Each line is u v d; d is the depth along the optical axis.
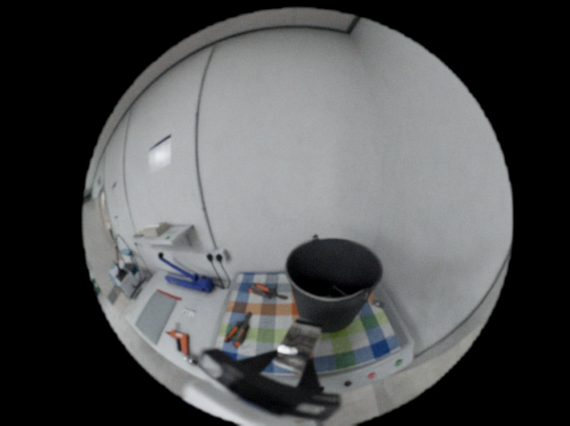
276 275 0.715
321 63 0.372
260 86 0.432
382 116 0.478
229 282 0.782
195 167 0.548
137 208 0.591
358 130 0.545
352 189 0.659
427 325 0.238
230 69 0.346
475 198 0.127
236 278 0.701
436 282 0.276
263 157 0.584
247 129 0.525
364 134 0.552
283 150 0.578
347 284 0.550
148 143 0.429
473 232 0.141
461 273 0.167
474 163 0.102
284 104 0.487
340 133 0.553
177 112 0.405
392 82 0.275
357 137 0.560
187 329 0.394
